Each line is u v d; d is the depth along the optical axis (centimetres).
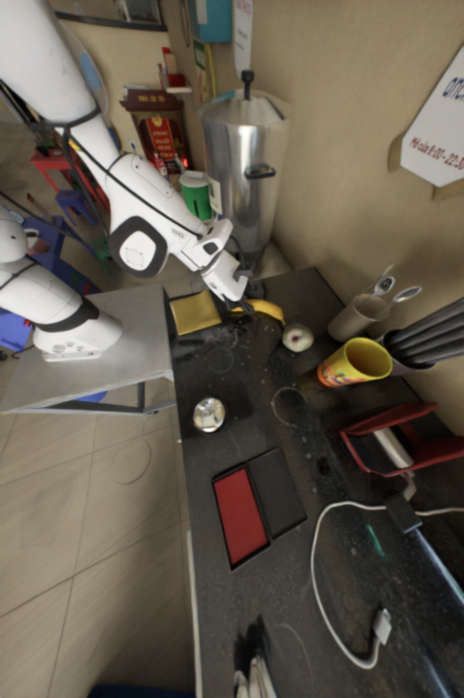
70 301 39.5
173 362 41.6
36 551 89.9
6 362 135.2
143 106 194.2
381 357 30.6
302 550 27.2
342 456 32.8
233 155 42.4
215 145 42.7
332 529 28.3
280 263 74.5
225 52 85.3
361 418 36.0
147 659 76.9
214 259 36.8
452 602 26.0
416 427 33.2
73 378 47.2
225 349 43.4
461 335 24.4
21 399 44.7
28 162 300.3
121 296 61.5
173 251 32.8
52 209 239.4
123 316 57.3
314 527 28.3
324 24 41.0
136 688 73.9
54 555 89.0
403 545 27.9
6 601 84.2
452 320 25.0
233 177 45.9
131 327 55.2
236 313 48.9
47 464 105.1
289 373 40.5
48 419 116.3
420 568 27.0
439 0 27.1
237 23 71.3
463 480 31.8
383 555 27.3
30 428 114.0
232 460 32.3
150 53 198.7
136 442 109.7
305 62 46.5
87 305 43.3
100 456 106.4
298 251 66.0
